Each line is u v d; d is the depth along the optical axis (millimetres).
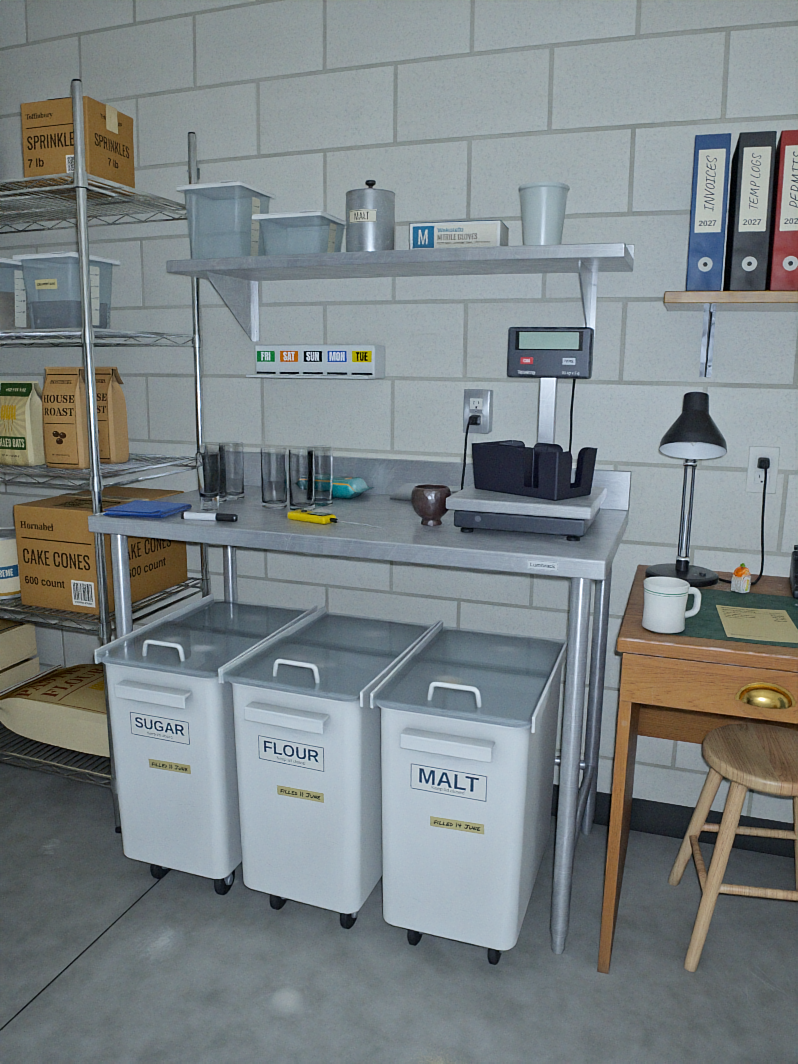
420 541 1662
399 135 2092
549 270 1966
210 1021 1539
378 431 2261
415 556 1640
